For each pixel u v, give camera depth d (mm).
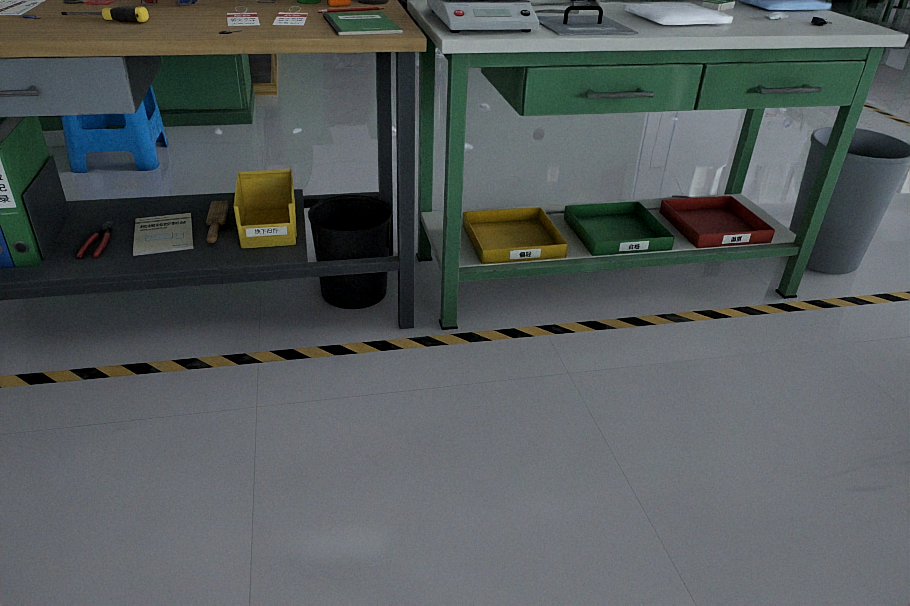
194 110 3334
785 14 1866
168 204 2069
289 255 1838
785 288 2195
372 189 2796
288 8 1761
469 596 1283
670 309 2126
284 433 1622
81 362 1814
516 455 1588
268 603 1258
